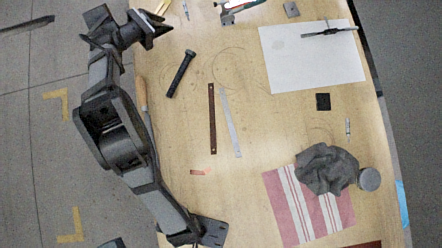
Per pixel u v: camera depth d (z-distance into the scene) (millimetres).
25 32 1725
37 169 1558
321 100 750
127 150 425
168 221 532
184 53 785
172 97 763
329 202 713
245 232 701
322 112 756
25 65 1680
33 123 1609
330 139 743
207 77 773
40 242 1478
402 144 656
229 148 739
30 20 1741
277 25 800
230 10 770
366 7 701
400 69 614
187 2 815
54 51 1695
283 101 761
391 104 681
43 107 1628
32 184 1541
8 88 1652
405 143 642
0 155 1571
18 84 1656
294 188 720
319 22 803
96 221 1508
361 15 738
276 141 743
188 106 759
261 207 713
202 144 741
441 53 468
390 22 612
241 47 788
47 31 1723
